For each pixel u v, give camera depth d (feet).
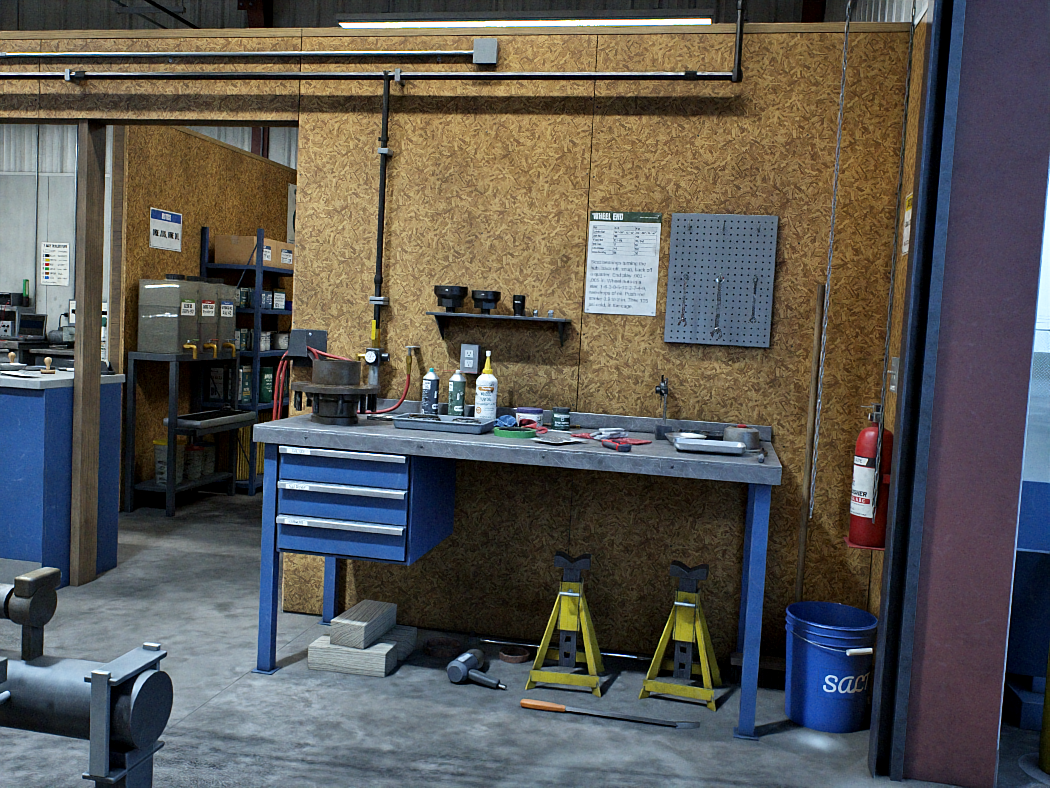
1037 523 12.617
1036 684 11.051
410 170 12.837
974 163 8.989
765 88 11.852
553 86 12.385
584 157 12.355
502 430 11.064
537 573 12.795
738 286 11.991
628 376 12.398
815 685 10.443
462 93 12.634
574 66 12.315
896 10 12.849
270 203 24.925
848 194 11.724
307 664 11.632
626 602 12.571
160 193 20.077
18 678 5.324
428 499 11.459
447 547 13.031
